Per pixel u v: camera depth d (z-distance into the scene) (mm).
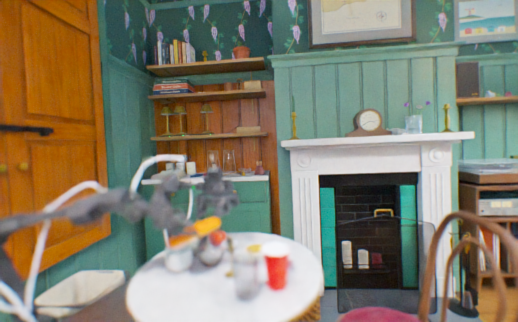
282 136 1850
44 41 1191
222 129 2245
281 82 1838
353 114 1801
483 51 2036
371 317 889
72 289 1226
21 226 575
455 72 1846
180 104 2268
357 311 932
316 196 1768
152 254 1889
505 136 2049
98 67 1542
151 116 2233
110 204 562
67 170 1289
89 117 1456
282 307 584
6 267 603
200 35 2231
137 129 2001
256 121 2213
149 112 2202
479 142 2060
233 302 611
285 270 649
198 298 634
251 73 2162
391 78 1771
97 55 1538
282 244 697
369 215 2087
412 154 1708
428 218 1707
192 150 2271
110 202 562
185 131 2273
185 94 1990
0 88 989
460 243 800
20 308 543
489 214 1710
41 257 1127
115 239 1682
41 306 1018
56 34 1259
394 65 1767
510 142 2040
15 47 1053
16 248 1023
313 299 623
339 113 1815
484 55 1995
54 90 1234
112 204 562
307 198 1774
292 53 1824
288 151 1850
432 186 1699
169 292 666
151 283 714
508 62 2011
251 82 1957
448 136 1562
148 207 609
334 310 1618
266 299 617
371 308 946
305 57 1794
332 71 1805
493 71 2035
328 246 1830
